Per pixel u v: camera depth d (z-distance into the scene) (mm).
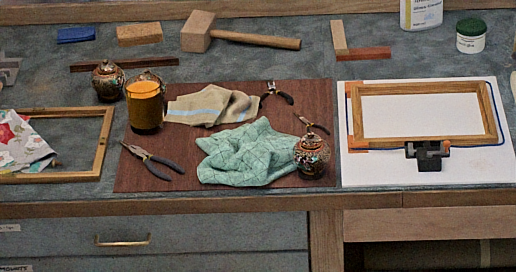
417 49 3191
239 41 3237
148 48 3264
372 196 2710
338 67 3137
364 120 2921
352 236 2767
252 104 2997
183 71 3158
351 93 2982
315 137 2715
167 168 2804
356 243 3618
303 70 3133
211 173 2744
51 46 3298
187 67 3174
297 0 3348
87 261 2830
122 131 2945
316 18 3352
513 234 2755
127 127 2950
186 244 2800
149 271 2841
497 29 3255
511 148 2798
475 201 2711
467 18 3183
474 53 3161
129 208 2740
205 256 2816
